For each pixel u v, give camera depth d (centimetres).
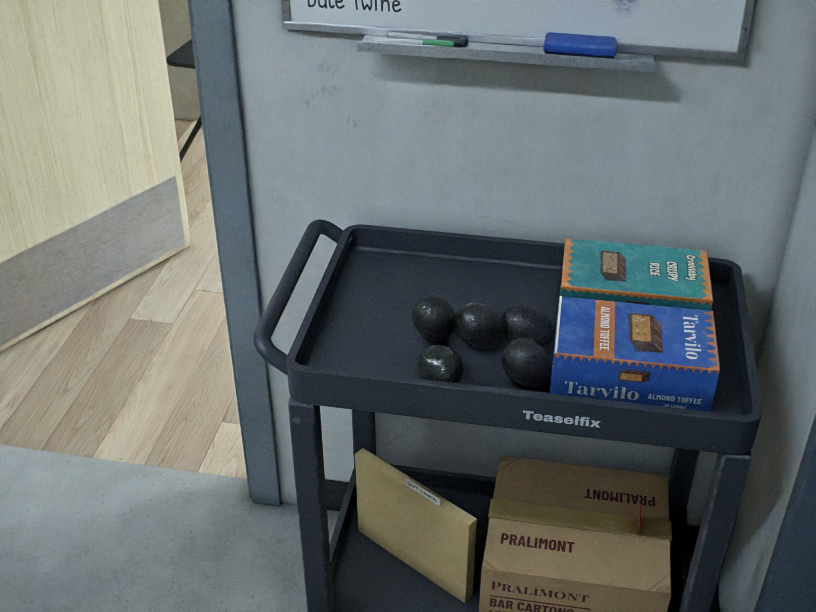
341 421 228.3
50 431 267.3
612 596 184.8
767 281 189.0
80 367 289.0
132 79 295.3
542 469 207.3
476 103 179.2
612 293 167.4
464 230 194.4
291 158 192.1
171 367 289.1
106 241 309.7
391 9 170.6
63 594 224.2
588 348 154.6
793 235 178.0
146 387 282.0
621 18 164.6
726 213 182.6
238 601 223.1
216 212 200.4
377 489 204.6
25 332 297.6
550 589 186.7
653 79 170.9
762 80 167.6
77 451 261.2
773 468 174.5
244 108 187.8
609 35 166.5
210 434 266.6
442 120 182.2
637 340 156.2
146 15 290.8
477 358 167.2
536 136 180.7
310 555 182.2
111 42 284.7
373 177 191.3
